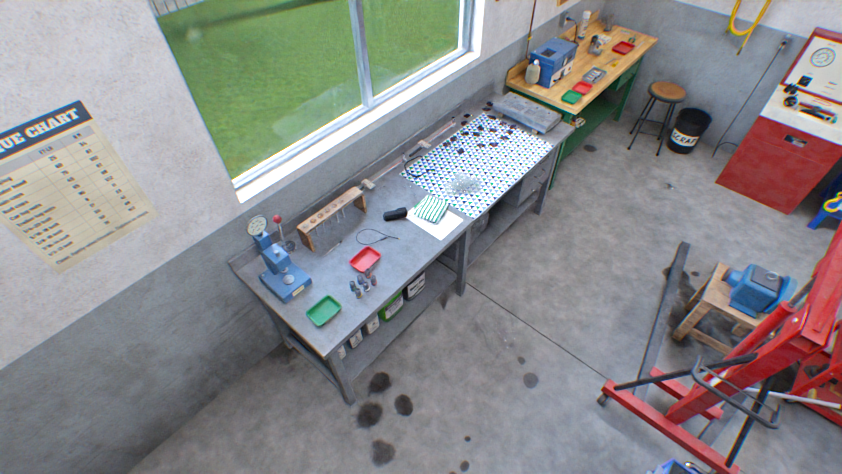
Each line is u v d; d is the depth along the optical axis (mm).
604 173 4209
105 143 1554
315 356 2994
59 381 1891
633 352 3011
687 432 2480
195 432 2668
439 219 2571
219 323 2486
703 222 3796
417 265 2372
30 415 1863
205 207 2021
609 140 4543
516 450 2605
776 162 3659
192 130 1783
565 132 3141
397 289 2274
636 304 3260
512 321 3169
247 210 2223
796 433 2655
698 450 2417
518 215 3616
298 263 2381
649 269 3469
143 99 1579
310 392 2833
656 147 4470
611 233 3714
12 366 1698
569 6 3812
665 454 2586
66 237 1612
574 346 3041
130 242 1823
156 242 1917
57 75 1349
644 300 3282
